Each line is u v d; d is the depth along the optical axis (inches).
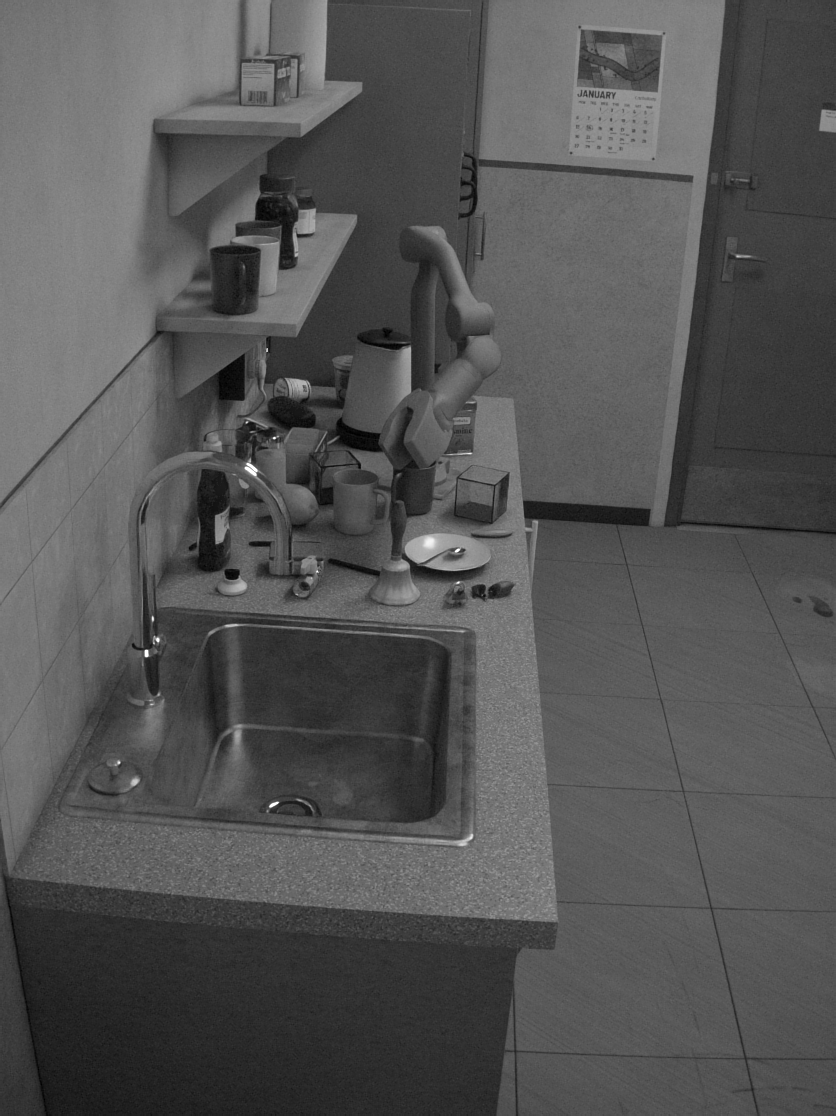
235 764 72.41
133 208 66.55
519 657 72.21
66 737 59.79
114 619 67.99
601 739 130.63
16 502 50.67
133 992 54.23
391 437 81.49
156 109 69.42
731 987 97.20
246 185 101.38
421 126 109.05
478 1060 55.07
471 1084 55.76
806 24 154.95
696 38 155.50
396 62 106.78
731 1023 93.49
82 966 53.73
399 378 101.26
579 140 161.77
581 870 110.54
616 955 100.42
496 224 166.94
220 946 52.78
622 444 179.17
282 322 73.81
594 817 117.97
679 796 121.71
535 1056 89.83
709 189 164.10
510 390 176.55
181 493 83.77
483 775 61.15
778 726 134.44
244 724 76.11
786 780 124.88
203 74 80.97
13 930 53.24
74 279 57.12
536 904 52.45
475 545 84.83
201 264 86.02
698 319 171.61
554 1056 89.90
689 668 145.53
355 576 80.86
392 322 116.63
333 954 52.68
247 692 75.45
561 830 115.88
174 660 69.53
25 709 53.29
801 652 150.35
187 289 80.79
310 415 105.75
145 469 73.06
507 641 73.91
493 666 71.10
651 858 112.49
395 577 77.29
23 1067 54.74
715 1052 90.63
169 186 74.08
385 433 81.47
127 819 56.04
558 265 168.91
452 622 75.75
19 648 52.12
